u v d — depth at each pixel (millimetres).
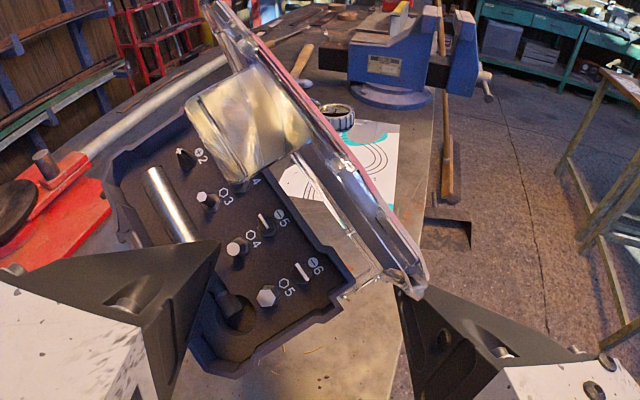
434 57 598
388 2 1046
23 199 349
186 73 803
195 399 236
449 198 1633
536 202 1638
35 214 355
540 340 67
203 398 238
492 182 1772
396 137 538
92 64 1978
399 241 68
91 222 377
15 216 324
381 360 266
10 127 1336
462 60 540
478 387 55
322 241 372
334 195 120
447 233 1482
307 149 107
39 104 1529
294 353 273
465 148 2036
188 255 85
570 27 2413
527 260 1342
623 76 1243
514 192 1704
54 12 1592
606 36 2294
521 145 2087
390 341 280
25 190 363
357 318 299
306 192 435
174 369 67
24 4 1374
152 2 2281
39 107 1486
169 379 64
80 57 1890
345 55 628
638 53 2229
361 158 492
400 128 562
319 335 286
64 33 1724
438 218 1465
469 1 3166
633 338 976
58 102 1580
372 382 251
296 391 246
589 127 2372
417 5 1361
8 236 309
